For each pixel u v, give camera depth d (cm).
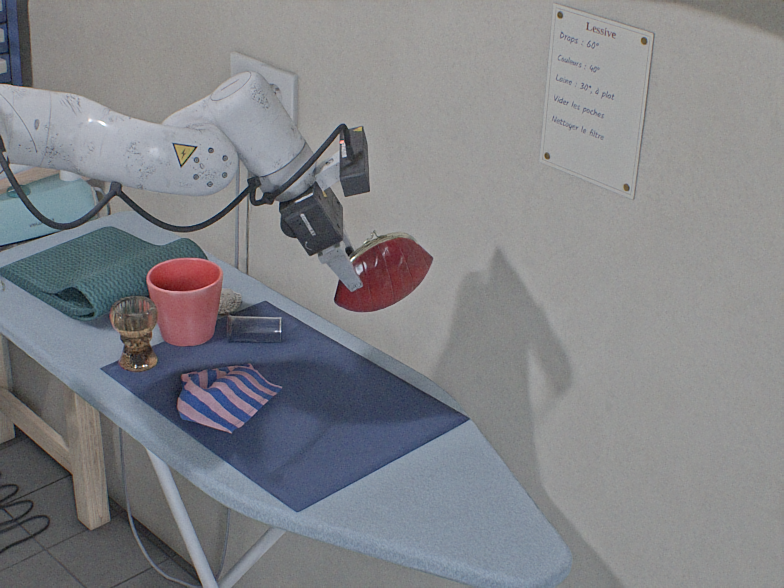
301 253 206.6
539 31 156.0
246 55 200.5
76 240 205.7
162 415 165.6
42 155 133.7
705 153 143.9
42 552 272.7
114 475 285.8
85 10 231.9
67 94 135.5
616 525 173.9
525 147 164.1
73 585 264.0
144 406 167.2
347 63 183.8
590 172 157.3
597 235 160.0
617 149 153.0
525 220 168.3
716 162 143.2
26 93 132.6
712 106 141.1
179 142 134.1
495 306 177.7
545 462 180.4
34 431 289.8
